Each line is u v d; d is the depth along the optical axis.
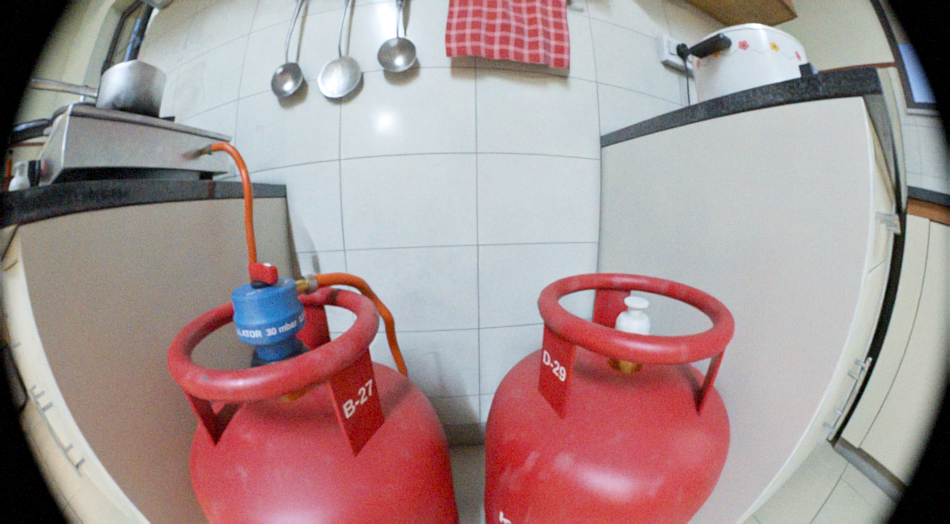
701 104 0.288
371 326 0.212
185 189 0.242
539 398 0.261
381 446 0.199
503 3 0.451
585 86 0.562
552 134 0.580
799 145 0.154
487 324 0.657
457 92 0.538
